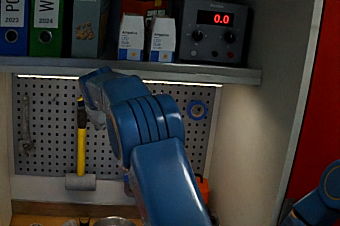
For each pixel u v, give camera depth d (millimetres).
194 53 1130
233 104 1293
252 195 1101
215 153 1454
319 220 763
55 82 1324
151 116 587
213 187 1455
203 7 1095
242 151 1196
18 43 1006
